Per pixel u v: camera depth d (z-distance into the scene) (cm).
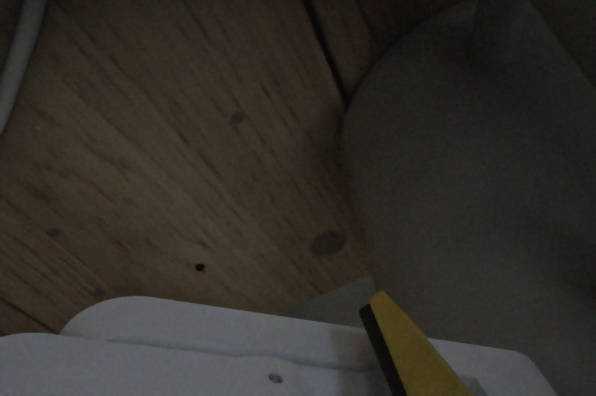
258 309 28.8
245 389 7.8
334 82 19.1
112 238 23.3
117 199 21.7
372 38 17.8
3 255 23.2
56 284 25.1
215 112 19.2
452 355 9.5
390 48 18.2
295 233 24.6
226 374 7.9
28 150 19.4
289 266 26.3
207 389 7.6
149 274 25.4
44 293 25.5
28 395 6.8
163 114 19.0
